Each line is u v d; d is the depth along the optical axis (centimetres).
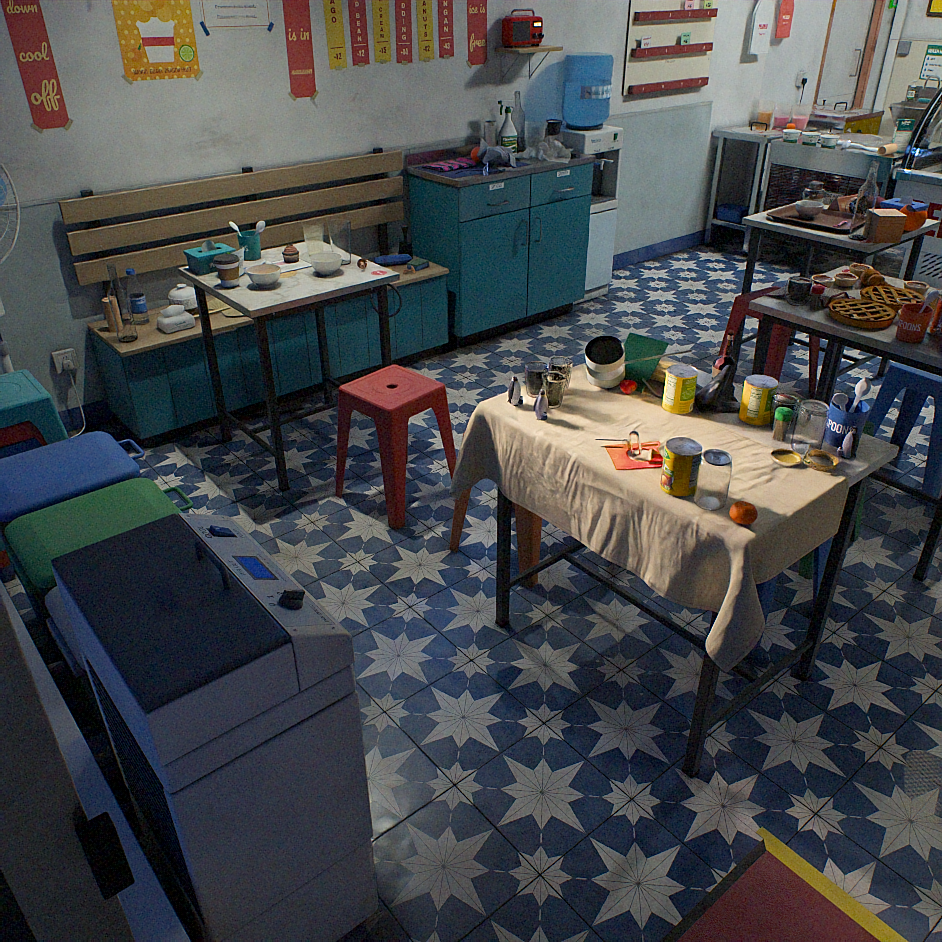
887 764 203.5
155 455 336.7
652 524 174.7
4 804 64.1
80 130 312.2
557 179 420.3
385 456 281.2
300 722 128.9
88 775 146.0
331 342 376.2
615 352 211.5
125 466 225.2
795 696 222.7
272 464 330.0
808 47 581.4
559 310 470.8
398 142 401.8
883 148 472.9
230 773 122.8
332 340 376.2
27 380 265.2
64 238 323.4
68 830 69.1
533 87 440.9
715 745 208.8
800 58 580.5
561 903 173.6
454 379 397.9
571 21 439.5
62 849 69.5
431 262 409.7
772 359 354.9
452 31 396.3
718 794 196.4
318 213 389.2
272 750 126.7
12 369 303.9
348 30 363.4
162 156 334.7
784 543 167.8
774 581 227.3
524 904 173.5
